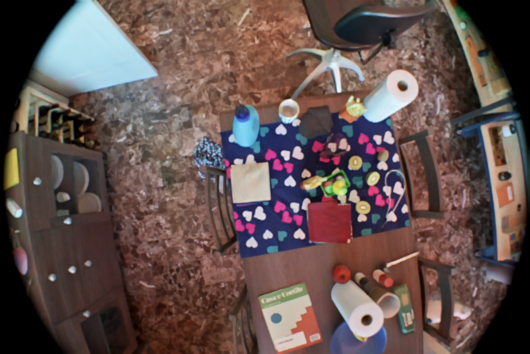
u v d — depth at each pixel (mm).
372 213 986
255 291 974
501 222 1430
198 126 1754
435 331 966
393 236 984
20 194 908
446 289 917
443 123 1764
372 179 957
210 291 1710
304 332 963
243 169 979
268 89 1766
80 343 1051
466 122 1766
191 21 1785
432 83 1775
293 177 990
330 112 1002
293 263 978
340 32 885
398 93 771
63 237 1137
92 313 1219
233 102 1761
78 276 1186
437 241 1730
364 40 925
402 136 1758
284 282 976
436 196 922
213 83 1766
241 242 980
